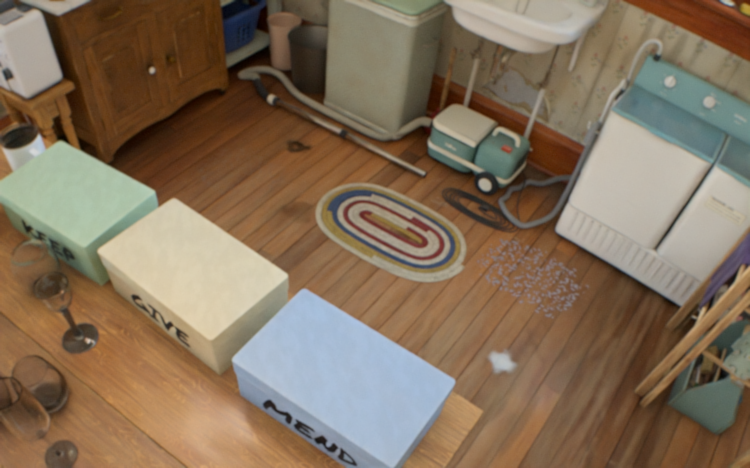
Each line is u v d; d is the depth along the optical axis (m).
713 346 1.978
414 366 0.904
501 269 2.192
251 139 2.470
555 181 2.441
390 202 2.320
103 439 0.921
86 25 1.793
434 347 1.984
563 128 2.334
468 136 2.275
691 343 1.663
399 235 2.231
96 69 1.943
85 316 1.038
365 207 2.292
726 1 1.594
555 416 1.889
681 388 1.878
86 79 1.932
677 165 1.763
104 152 2.219
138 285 0.946
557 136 2.367
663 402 1.956
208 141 2.445
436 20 2.122
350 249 2.169
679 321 2.073
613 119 1.791
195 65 2.340
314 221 2.238
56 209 1.016
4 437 0.906
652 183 1.868
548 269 2.216
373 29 2.133
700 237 1.895
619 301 2.173
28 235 1.116
